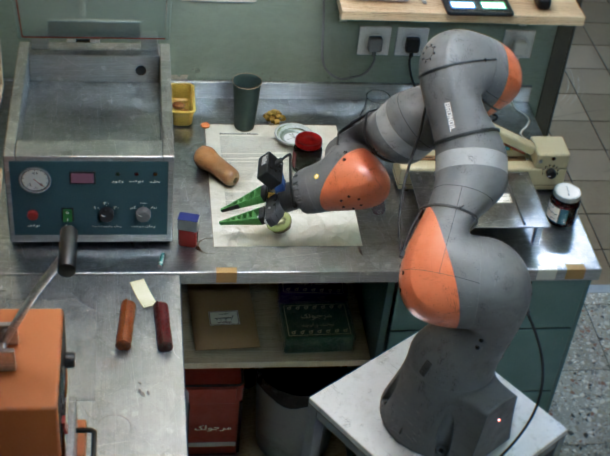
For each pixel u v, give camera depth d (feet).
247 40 10.112
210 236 8.970
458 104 7.205
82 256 8.678
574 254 9.160
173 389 7.759
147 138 8.889
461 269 6.904
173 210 9.170
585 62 17.190
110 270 8.588
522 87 10.658
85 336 8.059
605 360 12.496
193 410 10.250
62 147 8.309
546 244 9.225
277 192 8.463
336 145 8.387
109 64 9.323
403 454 7.620
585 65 17.125
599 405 11.989
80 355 7.920
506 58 7.421
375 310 9.522
